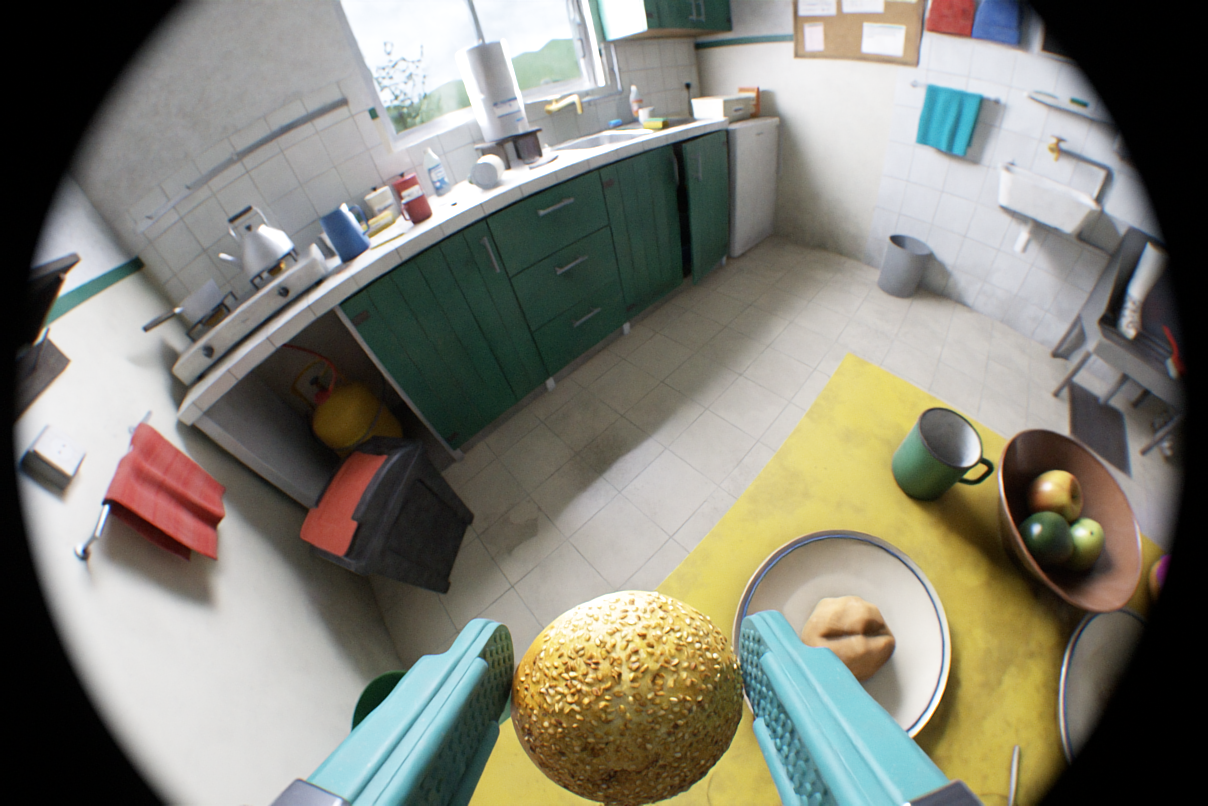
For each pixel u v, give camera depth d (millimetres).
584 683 75
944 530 302
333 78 822
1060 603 196
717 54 1628
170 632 327
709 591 338
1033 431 266
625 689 72
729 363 1551
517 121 1136
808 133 1622
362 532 775
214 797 197
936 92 926
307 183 970
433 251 971
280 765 338
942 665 208
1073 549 195
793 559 324
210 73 531
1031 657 182
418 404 1197
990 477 317
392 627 1042
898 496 345
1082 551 184
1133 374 614
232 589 539
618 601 93
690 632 85
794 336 1583
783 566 322
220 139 677
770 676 63
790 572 319
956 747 166
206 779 208
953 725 180
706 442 1313
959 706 189
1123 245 583
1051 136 643
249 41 556
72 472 252
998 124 828
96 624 202
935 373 1259
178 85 478
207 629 409
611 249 1437
